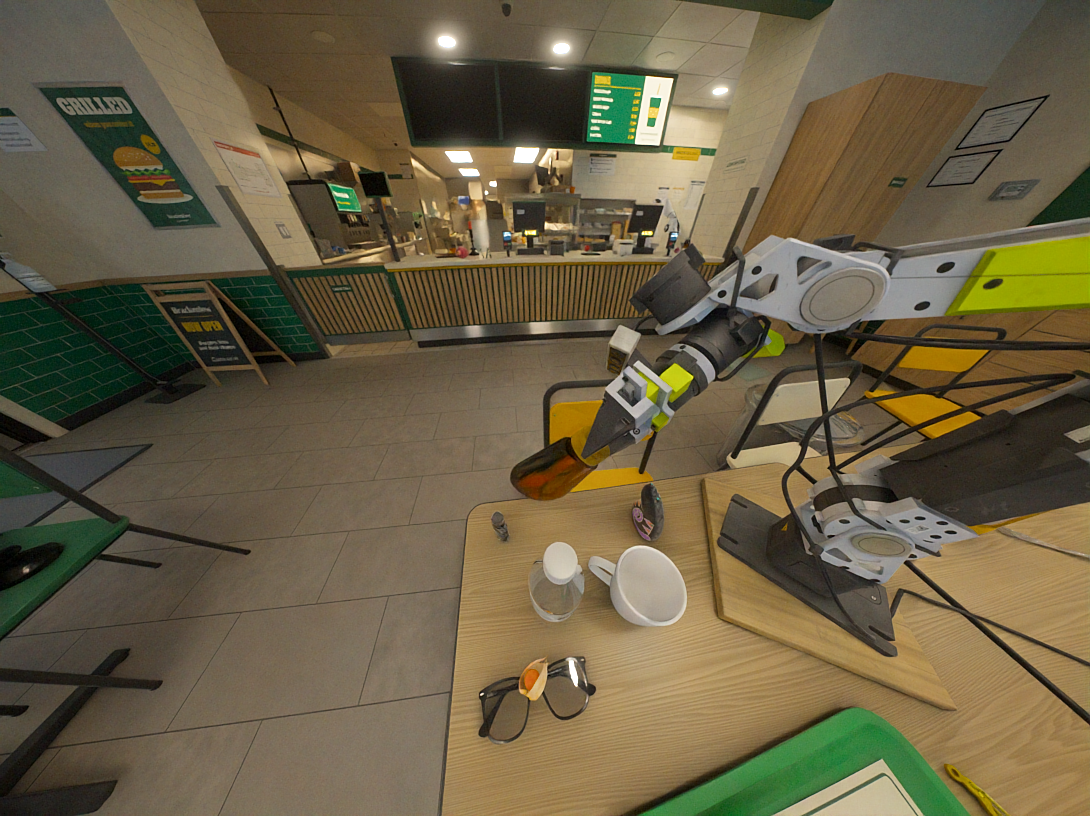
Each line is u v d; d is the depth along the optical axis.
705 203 2.571
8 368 1.441
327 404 1.908
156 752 0.605
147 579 0.931
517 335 2.803
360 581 0.950
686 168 3.890
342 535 1.095
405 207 6.006
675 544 0.392
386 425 1.706
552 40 2.175
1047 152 1.535
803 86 1.643
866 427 1.655
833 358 2.540
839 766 0.216
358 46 2.180
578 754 0.229
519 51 2.318
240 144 1.740
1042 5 1.483
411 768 0.602
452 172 7.836
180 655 0.759
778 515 0.409
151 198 1.589
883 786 0.206
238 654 0.767
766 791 0.206
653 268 2.427
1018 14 1.501
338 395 2.009
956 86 1.372
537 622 0.315
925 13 1.465
